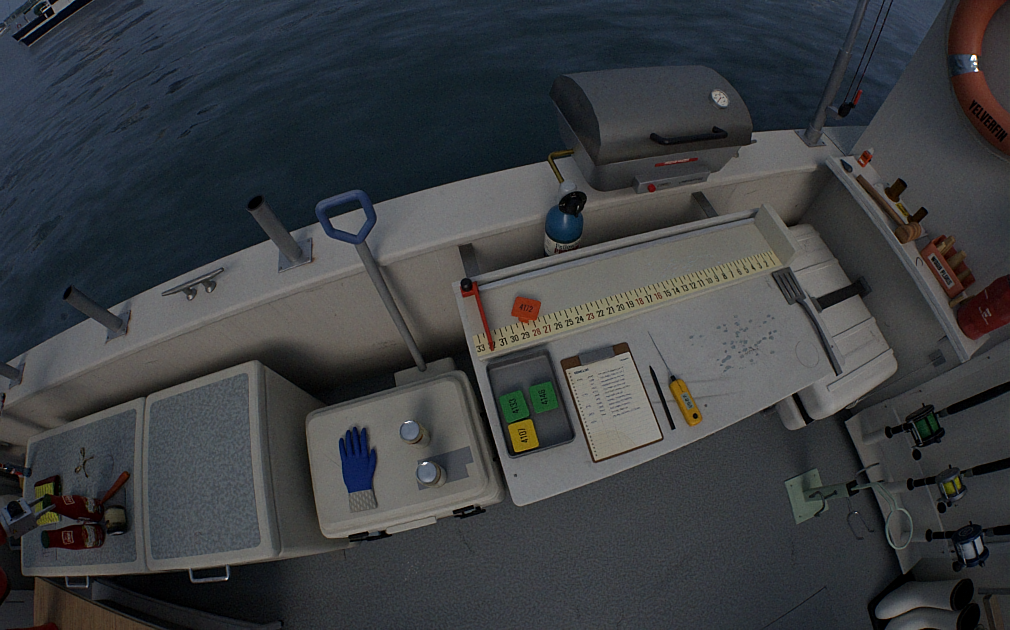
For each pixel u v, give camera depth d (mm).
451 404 1151
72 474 820
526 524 1403
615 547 1358
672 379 817
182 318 924
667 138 764
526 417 793
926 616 942
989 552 792
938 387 1055
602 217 1200
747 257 959
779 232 926
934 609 931
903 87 898
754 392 812
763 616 1191
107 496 789
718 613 1215
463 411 1143
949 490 884
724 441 1533
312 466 1056
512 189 1108
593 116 782
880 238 1219
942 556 1013
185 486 854
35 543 679
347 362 1483
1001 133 581
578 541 1372
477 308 889
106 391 1031
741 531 1359
